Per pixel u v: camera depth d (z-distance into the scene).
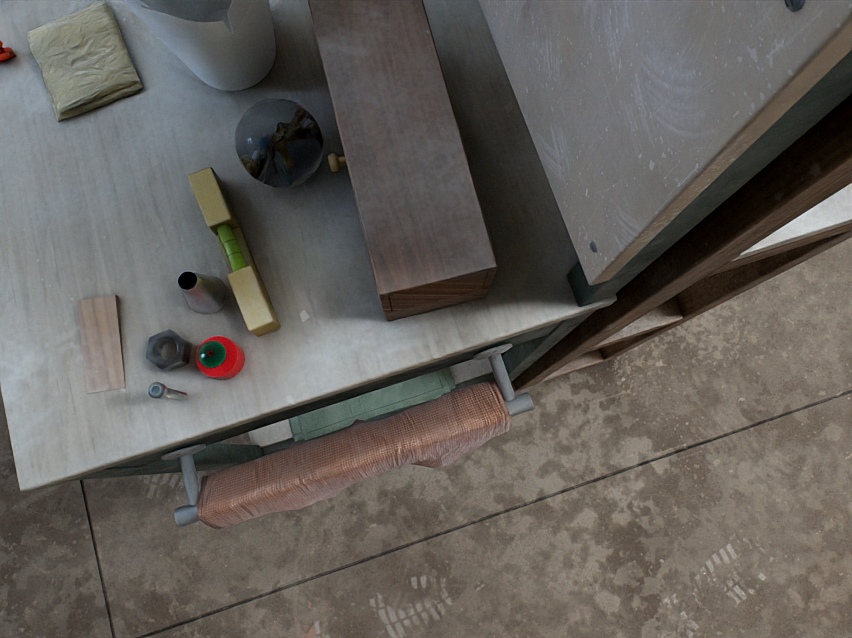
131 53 0.610
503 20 0.466
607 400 1.347
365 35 0.510
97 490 1.292
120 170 0.585
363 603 1.255
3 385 0.542
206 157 0.589
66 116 0.593
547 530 1.290
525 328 0.560
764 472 1.320
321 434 1.156
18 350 0.549
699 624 1.257
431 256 0.473
